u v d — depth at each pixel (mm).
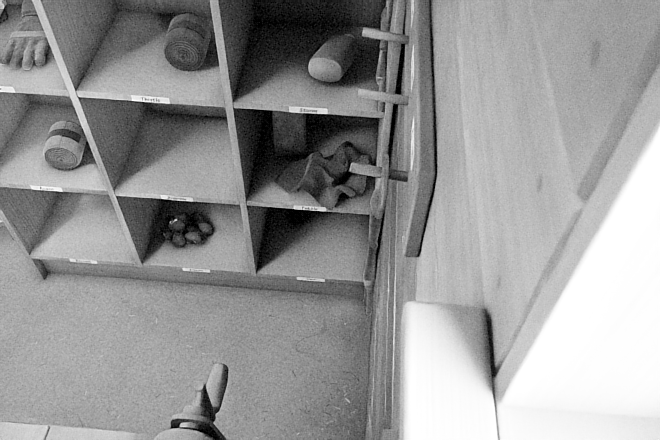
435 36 684
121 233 1962
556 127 241
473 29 448
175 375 1807
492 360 314
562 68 231
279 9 1531
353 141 1767
